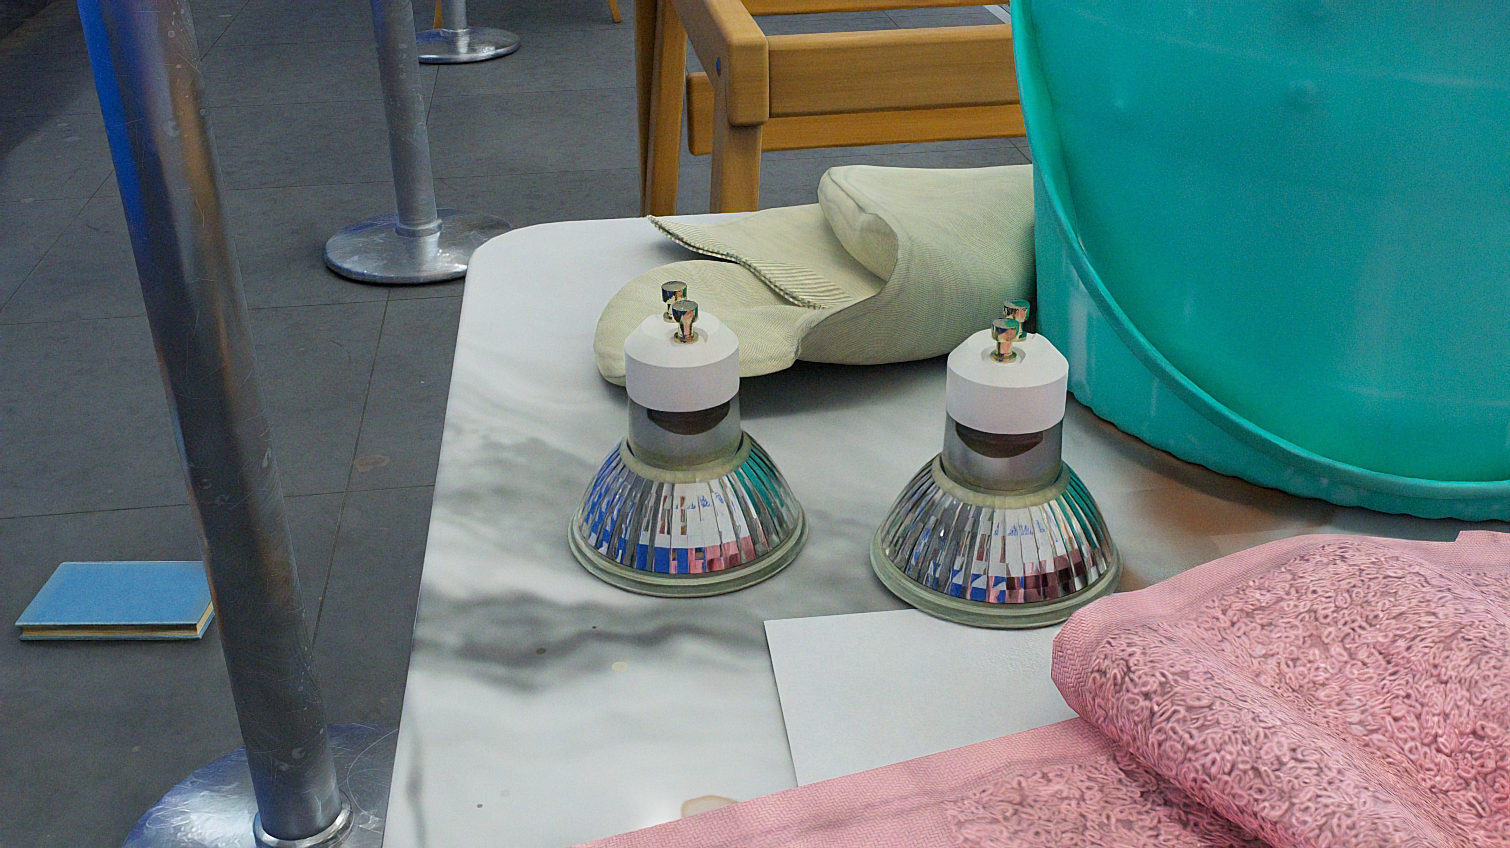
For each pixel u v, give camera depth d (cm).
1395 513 30.6
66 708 142.5
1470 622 22.1
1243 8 27.4
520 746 24.7
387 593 159.2
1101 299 31.7
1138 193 31.0
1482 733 20.8
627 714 25.4
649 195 110.9
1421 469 30.0
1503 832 20.4
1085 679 23.4
